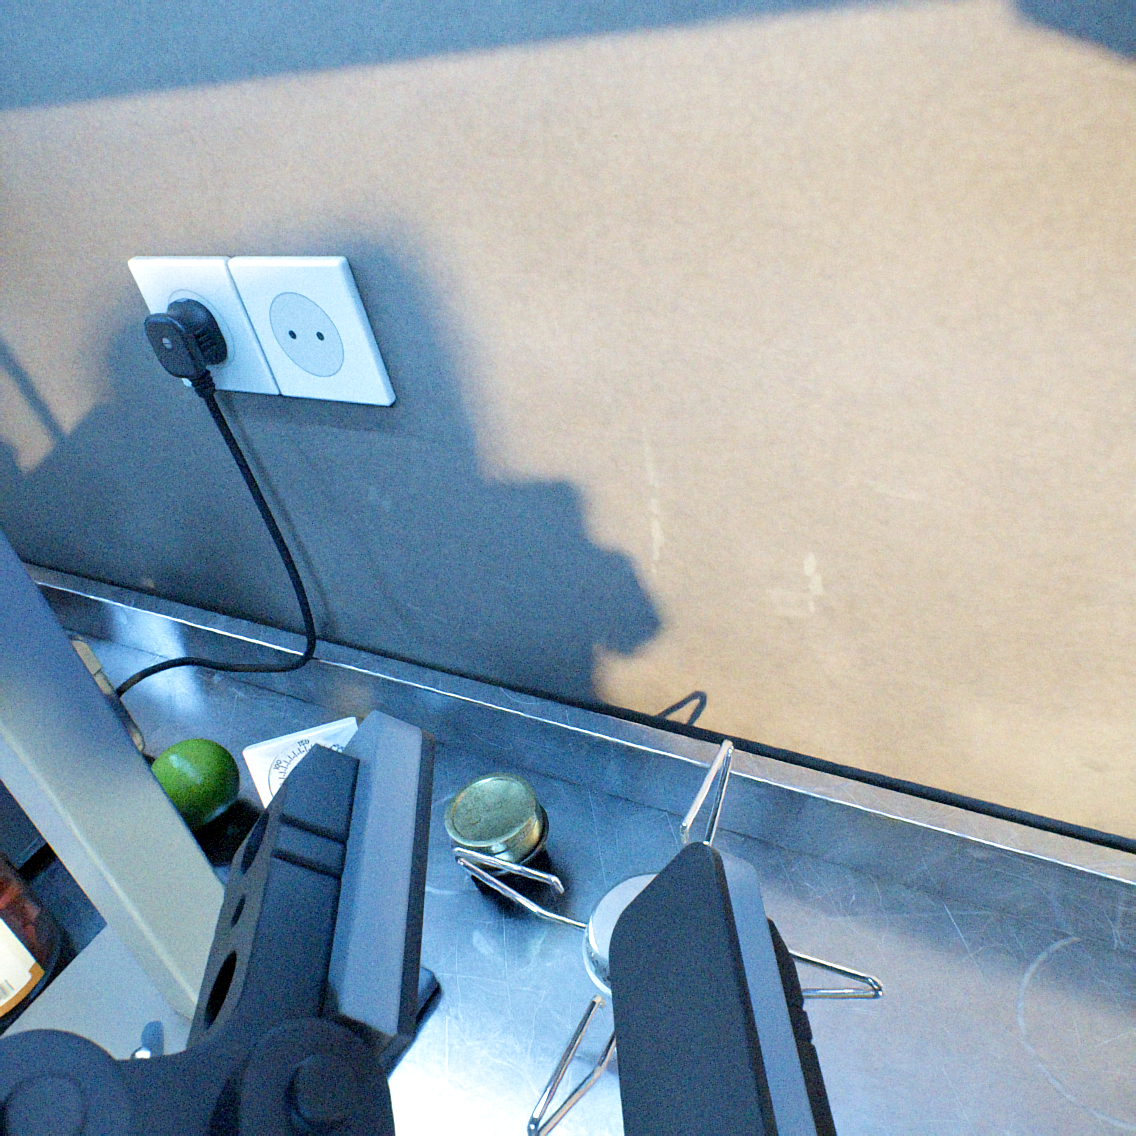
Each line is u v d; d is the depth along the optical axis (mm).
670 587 577
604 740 624
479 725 686
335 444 655
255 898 99
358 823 106
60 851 508
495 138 466
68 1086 71
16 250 708
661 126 423
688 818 481
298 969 93
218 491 756
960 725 529
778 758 615
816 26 372
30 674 451
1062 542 441
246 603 833
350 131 505
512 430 568
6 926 608
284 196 552
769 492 504
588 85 429
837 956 538
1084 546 437
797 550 516
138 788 503
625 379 508
